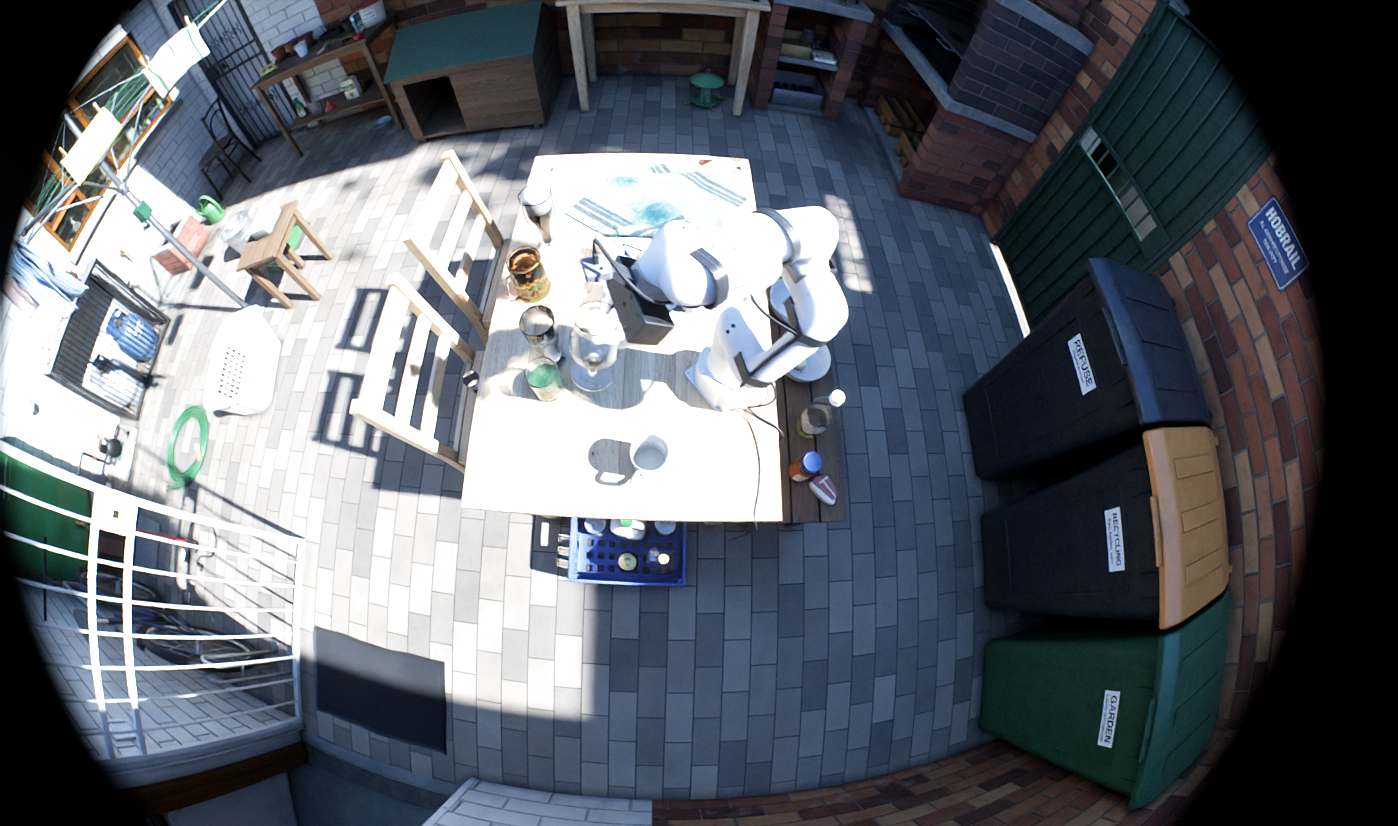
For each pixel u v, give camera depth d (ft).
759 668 4.891
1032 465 4.589
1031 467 4.749
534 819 3.476
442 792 4.086
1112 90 3.218
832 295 2.153
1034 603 3.981
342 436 5.809
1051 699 3.159
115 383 4.905
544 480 3.321
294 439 5.760
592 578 5.229
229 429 5.767
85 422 4.413
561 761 4.402
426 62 6.294
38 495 2.119
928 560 5.337
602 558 5.359
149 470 5.345
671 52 8.428
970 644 4.875
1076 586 3.304
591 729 4.583
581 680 4.812
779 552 5.409
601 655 4.934
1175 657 1.654
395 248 7.056
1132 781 1.414
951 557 5.341
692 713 4.686
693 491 3.315
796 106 8.526
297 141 8.786
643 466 3.363
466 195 4.301
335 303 6.653
